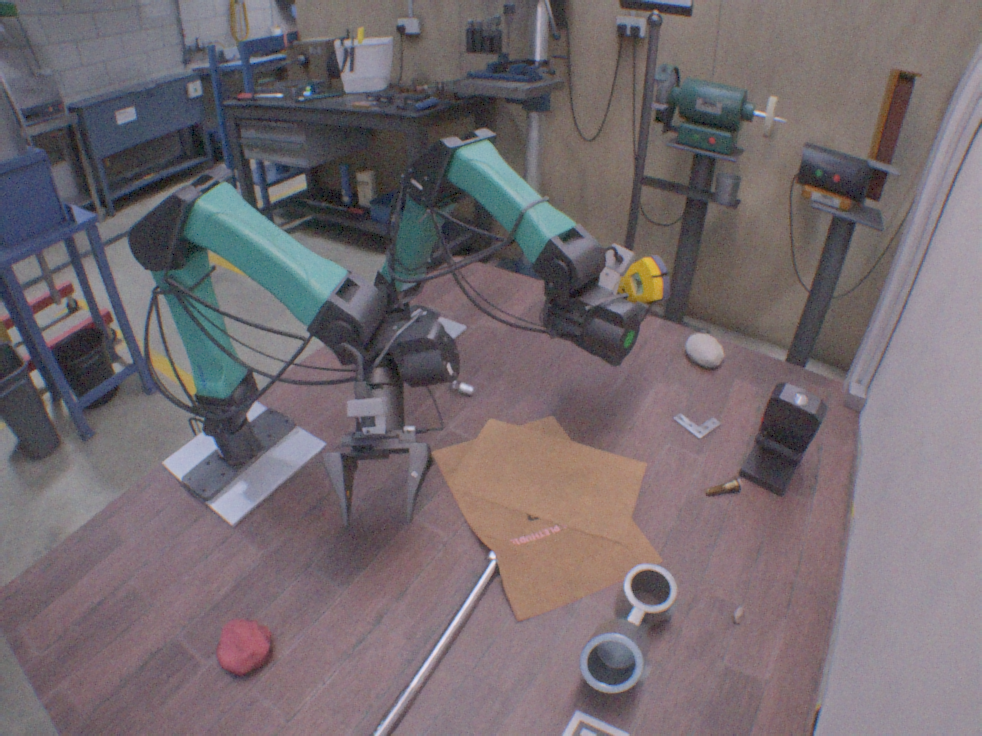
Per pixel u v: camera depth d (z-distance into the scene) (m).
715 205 2.158
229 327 2.419
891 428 0.677
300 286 0.566
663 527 0.723
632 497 0.765
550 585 0.655
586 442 0.857
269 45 2.748
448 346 0.622
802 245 2.023
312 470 0.805
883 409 0.772
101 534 0.680
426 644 0.591
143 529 0.696
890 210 1.730
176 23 3.970
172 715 0.489
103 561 0.643
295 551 0.689
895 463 0.615
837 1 1.464
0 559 1.344
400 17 2.453
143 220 0.526
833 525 0.704
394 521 0.735
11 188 1.368
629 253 0.751
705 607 0.620
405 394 0.948
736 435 0.864
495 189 0.695
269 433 0.838
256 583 0.645
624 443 0.854
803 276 2.086
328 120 2.285
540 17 1.920
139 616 0.585
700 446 0.846
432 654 0.564
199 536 0.697
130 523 0.702
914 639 0.375
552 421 0.893
